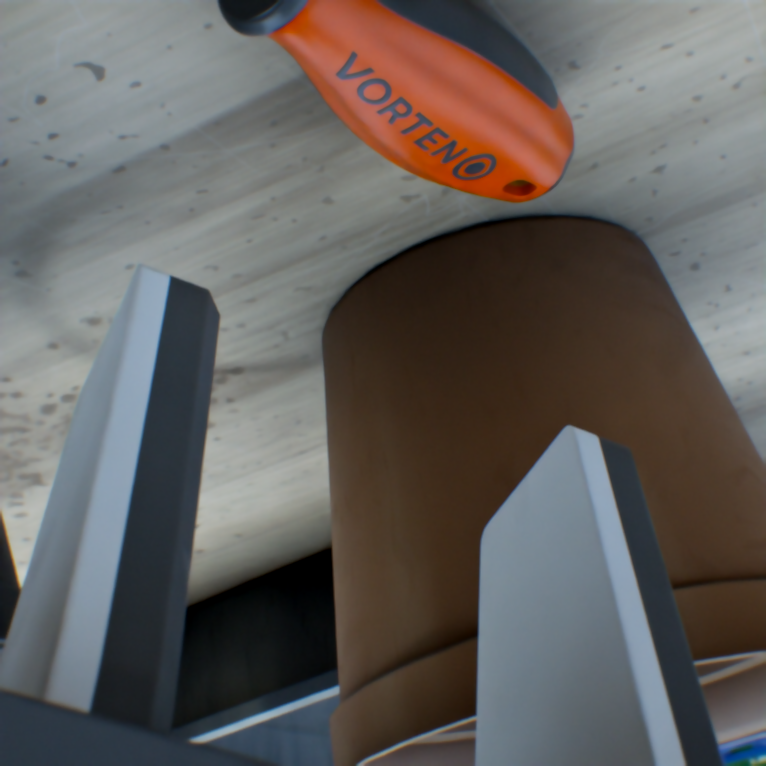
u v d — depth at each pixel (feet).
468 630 0.788
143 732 0.246
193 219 0.853
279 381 1.088
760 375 1.290
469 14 0.670
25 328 0.932
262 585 1.508
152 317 0.407
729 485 0.840
